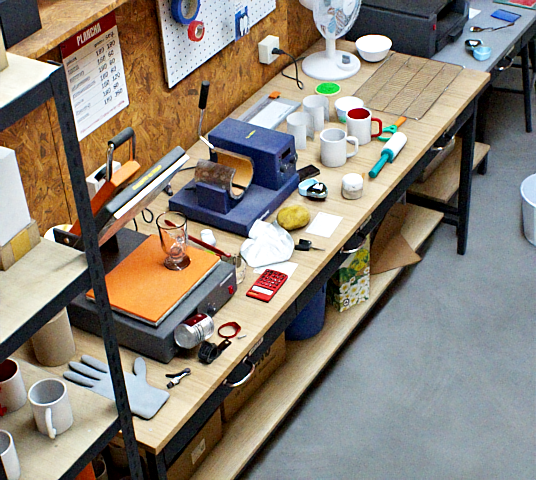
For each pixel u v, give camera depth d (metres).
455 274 4.164
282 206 3.206
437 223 4.157
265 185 3.191
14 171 2.045
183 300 2.738
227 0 3.395
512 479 3.357
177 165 2.642
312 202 3.215
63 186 2.997
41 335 2.639
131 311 2.669
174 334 2.658
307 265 2.977
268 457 3.478
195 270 2.785
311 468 3.432
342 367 3.789
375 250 3.946
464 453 3.450
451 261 4.229
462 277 4.148
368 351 3.847
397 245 4.028
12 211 2.071
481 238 4.336
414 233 4.088
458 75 3.781
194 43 3.306
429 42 3.903
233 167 3.161
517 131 4.960
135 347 2.712
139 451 2.635
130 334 2.691
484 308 3.999
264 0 3.590
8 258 2.093
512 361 3.771
